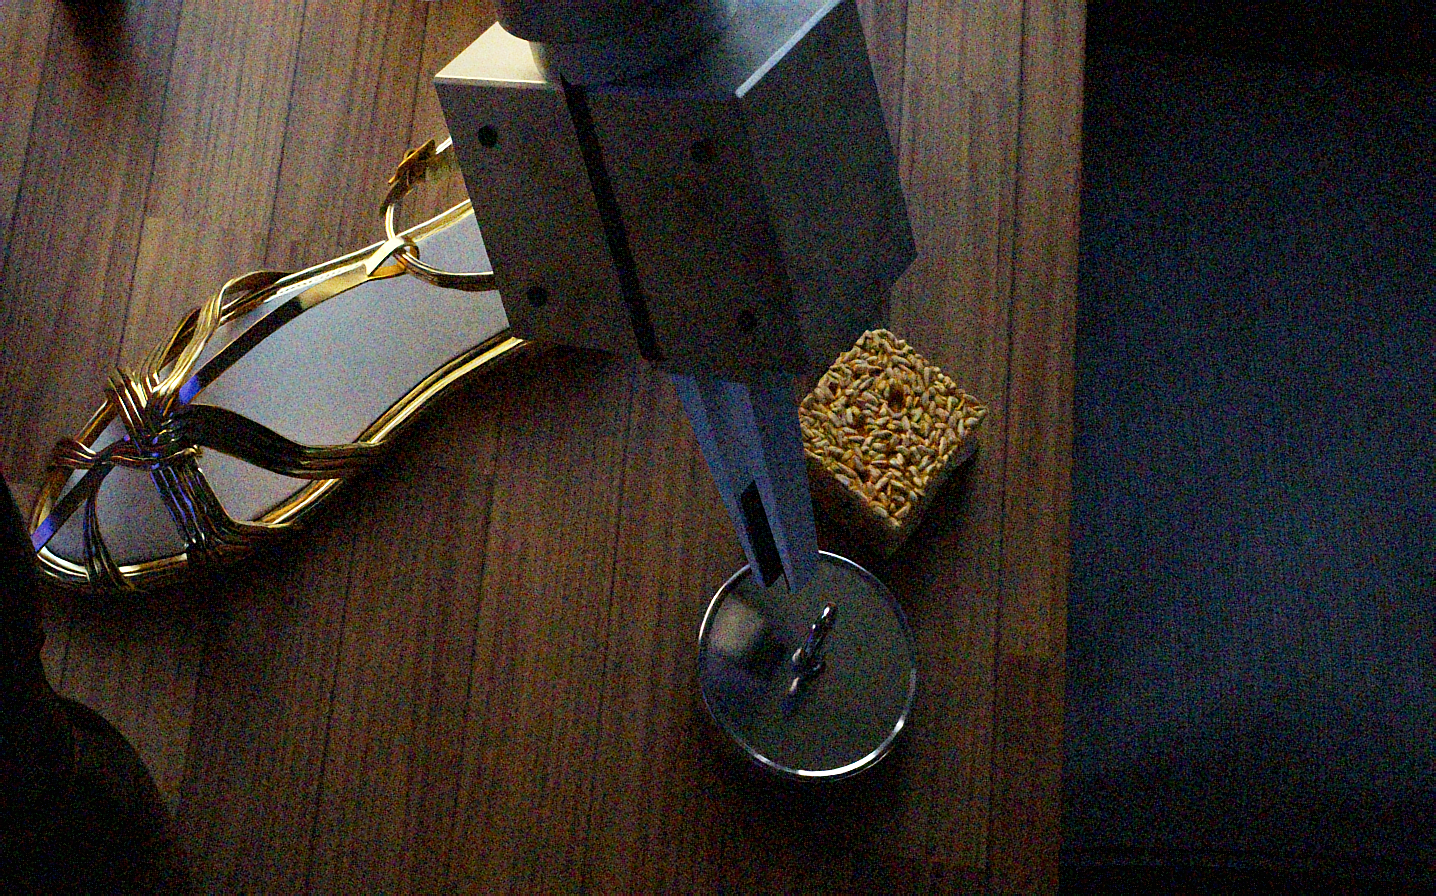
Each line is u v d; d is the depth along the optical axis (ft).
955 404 3.555
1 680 2.405
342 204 3.659
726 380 3.184
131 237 3.611
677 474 3.562
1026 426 3.636
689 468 3.567
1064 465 3.621
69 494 3.388
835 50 3.012
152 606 3.427
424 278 3.395
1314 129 4.663
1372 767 4.213
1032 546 3.573
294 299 3.364
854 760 3.380
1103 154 4.648
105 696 3.378
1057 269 3.728
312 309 3.547
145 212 3.626
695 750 3.427
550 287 3.189
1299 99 4.711
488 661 3.443
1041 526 3.585
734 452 3.294
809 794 3.390
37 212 3.611
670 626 3.484
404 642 3.442
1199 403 4.405
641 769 3.411
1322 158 4.632
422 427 3.551
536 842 3.363
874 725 3.399
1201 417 4.393
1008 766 3.459
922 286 3.698
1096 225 4.551
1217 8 4.955
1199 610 4.261
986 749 3.465
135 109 3.681
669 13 2.951
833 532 3.553
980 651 3.513
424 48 3.759
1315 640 4.250
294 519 3.450
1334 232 4.572
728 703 3.391
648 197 3.037
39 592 2.388
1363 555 4.310
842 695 3.410
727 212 2.982
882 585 3.466
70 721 2.669
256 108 3.699
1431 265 4.577
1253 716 4.200
